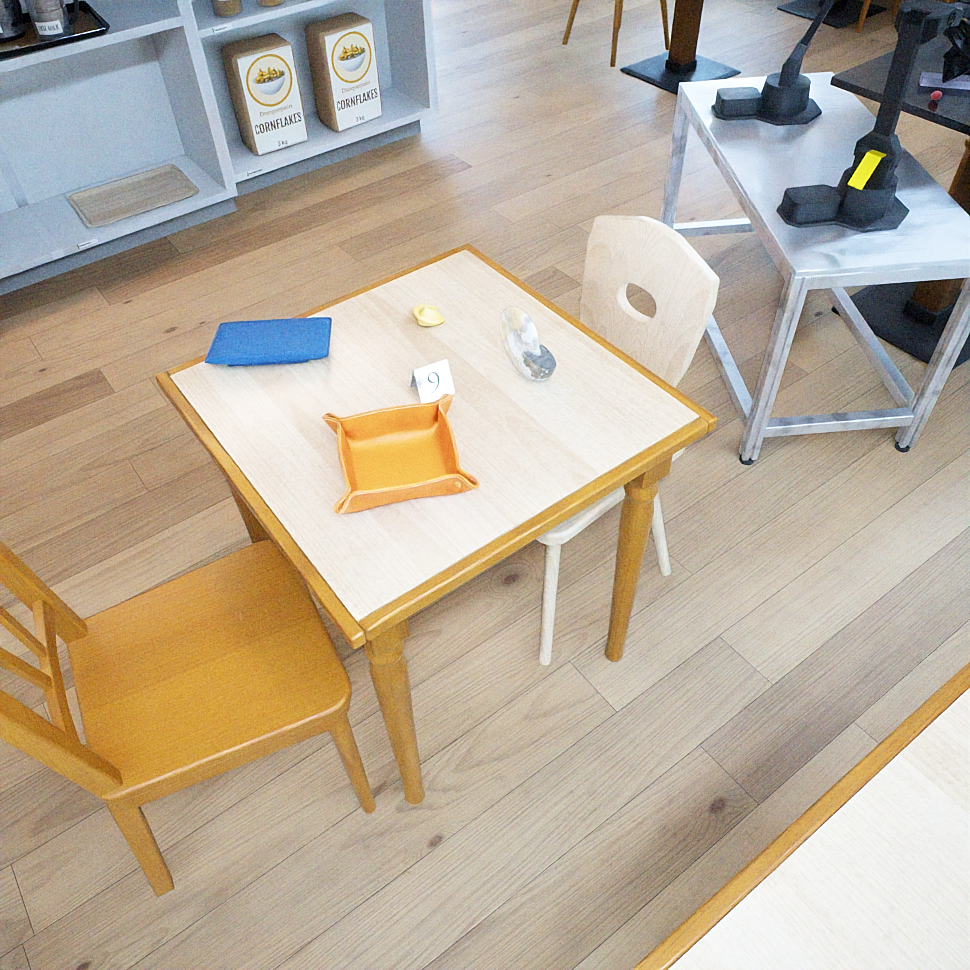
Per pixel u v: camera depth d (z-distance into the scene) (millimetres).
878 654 1912
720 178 3443
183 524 2262
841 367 2601
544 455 1332
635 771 1746
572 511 1267
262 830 1691
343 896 1600
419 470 1314
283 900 1599
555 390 1439
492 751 1788
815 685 1865
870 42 4362
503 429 1377
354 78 3488
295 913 1582
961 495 2227
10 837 1701
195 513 2287
